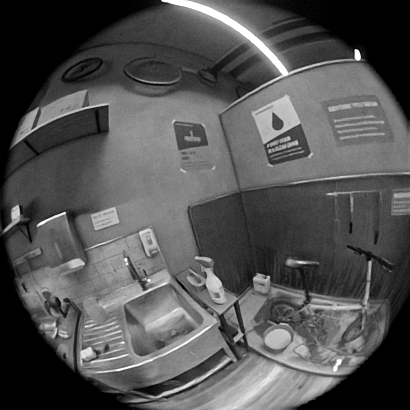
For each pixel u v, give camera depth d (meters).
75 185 0.506
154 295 0.737
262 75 1.760
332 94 0.411
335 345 0.280
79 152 0.498
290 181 1.013
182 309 0.818
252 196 1.363
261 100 0.905
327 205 0.789
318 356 0.290
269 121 0.950
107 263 0.635
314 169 0.813
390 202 0.298
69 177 0.468
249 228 1.545
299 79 0.539
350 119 0.406
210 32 0.568
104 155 0.635
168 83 0.791
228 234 1.333
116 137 0.676
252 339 0.781
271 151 1.056
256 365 0.489
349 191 0.611
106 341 0.245
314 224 0.915
